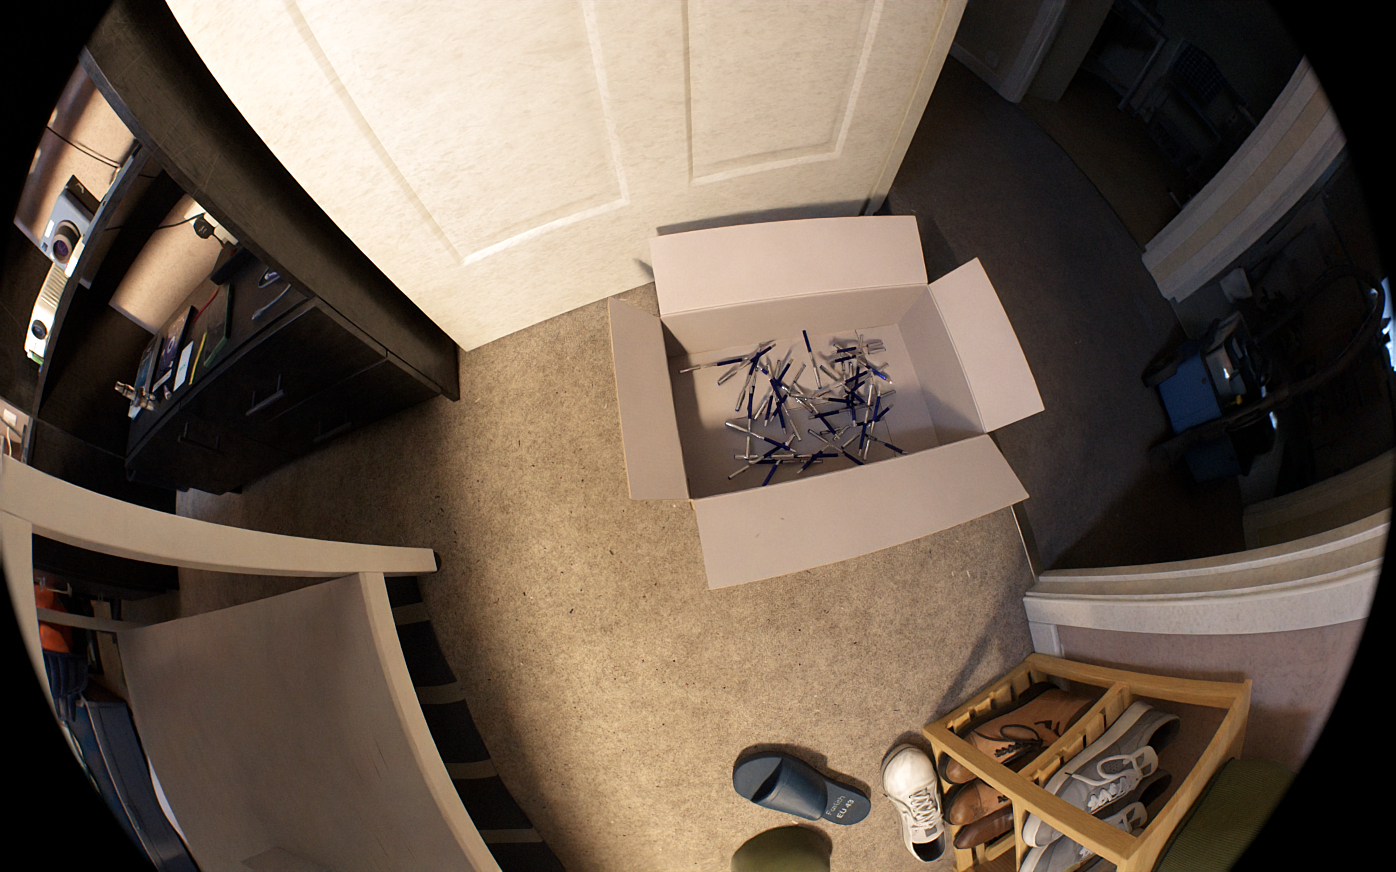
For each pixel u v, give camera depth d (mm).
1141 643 317
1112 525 640
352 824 290
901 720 558
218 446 455
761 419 750
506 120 407
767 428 744
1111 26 1242
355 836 280
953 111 1134
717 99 487
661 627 637
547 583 663
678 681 605
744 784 514
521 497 714
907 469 544
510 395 781
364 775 334
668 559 676
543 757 552
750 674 606
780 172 663
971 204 949
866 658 605
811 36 412
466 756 533
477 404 777
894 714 564
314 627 412
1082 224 956
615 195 605
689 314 657
